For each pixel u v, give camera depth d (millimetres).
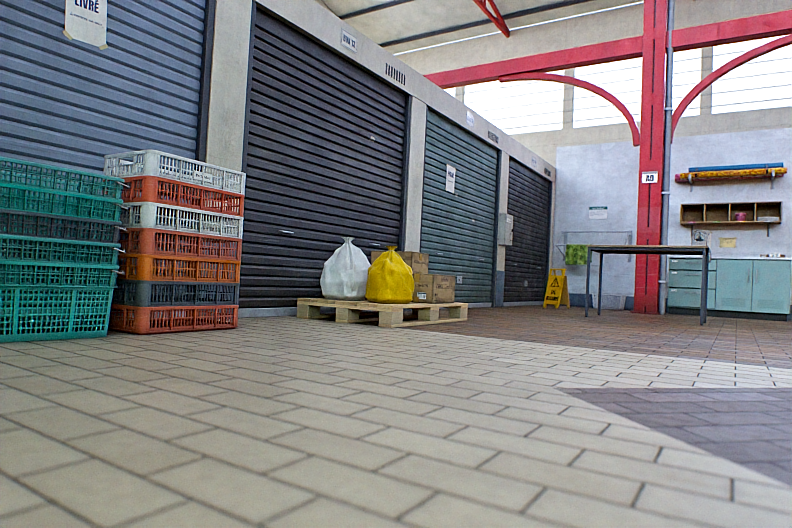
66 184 2145
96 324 2268
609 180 9004
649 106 7642
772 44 6937
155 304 2489
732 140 8058
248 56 3597
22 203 2022
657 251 6130
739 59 7136
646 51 7693
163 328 2528
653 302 7504
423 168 5608
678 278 7835
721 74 7268
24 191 2019
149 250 2447
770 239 7745
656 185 7549
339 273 3815
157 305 2489
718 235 8107
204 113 3319
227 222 3002
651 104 7630
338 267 3830
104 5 2805
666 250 5539
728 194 8058
